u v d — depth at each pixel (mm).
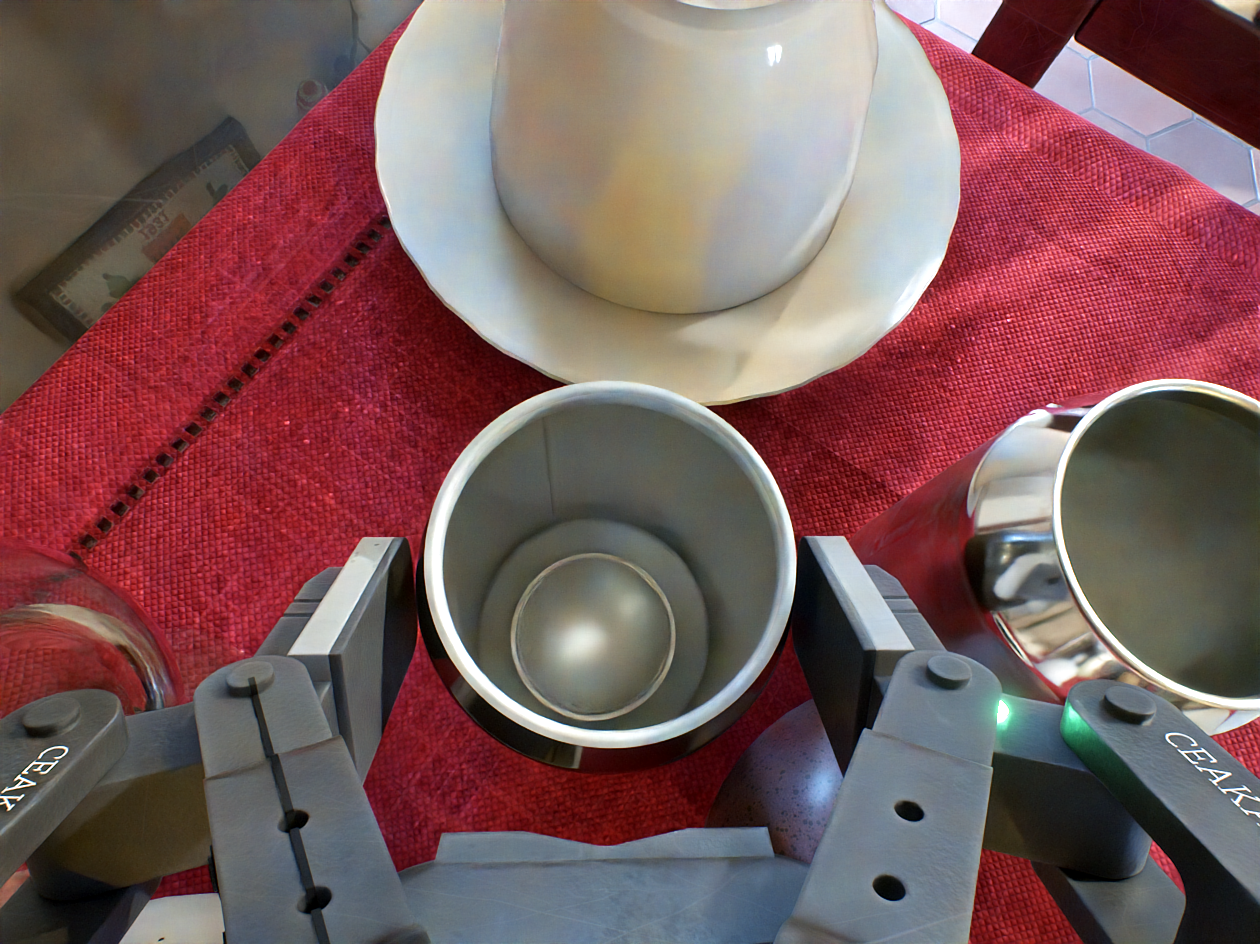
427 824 220
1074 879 95
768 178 212
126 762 90
